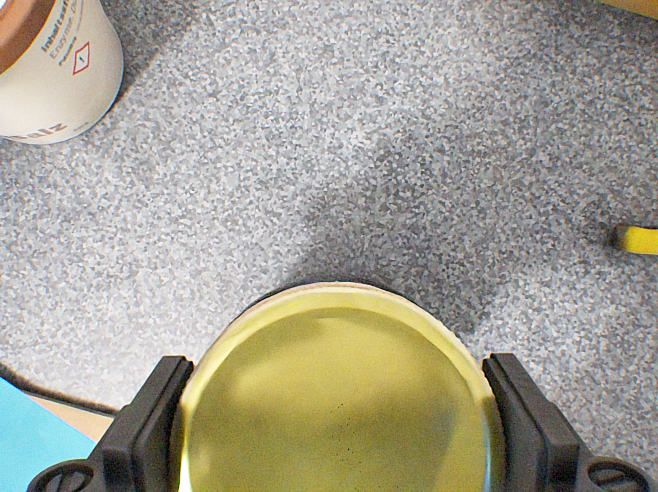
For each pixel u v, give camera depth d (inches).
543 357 9.37
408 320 4.54
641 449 9.24
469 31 9.87
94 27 8.04
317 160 9.63
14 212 9.51
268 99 9.72
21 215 9.50
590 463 3.73
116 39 9.30
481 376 4.51
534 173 9.65
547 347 9.38
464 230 9.55
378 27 9.86
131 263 9.45
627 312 9.45
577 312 9.44
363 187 9.60
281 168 9.62
